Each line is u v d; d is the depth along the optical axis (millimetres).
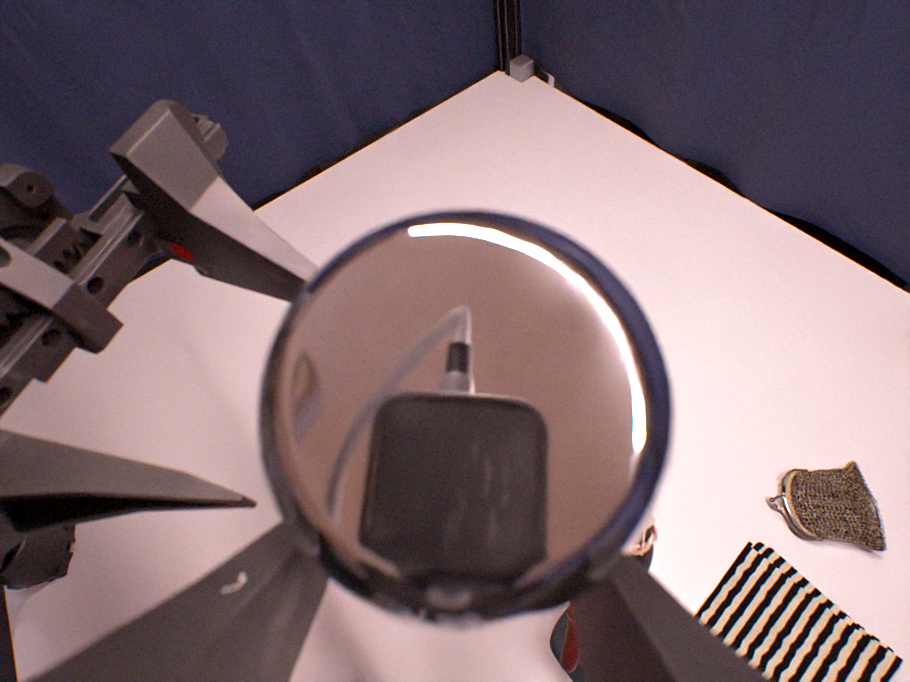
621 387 58
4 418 608
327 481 56
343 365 59
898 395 465
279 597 79
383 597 54
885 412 459
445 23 737
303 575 87
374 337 59
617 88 702
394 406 58
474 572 54
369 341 59
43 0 475
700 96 592
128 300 682
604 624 83
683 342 526
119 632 63
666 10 574
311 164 769
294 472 56
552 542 54
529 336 59
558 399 58
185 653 60
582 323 60
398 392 58
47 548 478
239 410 564
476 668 403
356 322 60
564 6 695
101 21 514
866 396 469
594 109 1115
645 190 646
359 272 61
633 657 72
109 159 597
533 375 58
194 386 590
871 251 542
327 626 436
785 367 495
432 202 693
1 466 115
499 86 812
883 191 498
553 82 991
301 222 712
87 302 148
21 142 542
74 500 145
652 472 57
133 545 500
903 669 364
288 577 81
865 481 432
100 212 167
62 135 555
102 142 581
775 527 424
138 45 545
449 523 55
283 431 57
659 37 601
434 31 736
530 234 62
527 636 410
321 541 55
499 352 59
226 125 652
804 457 449
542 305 60
